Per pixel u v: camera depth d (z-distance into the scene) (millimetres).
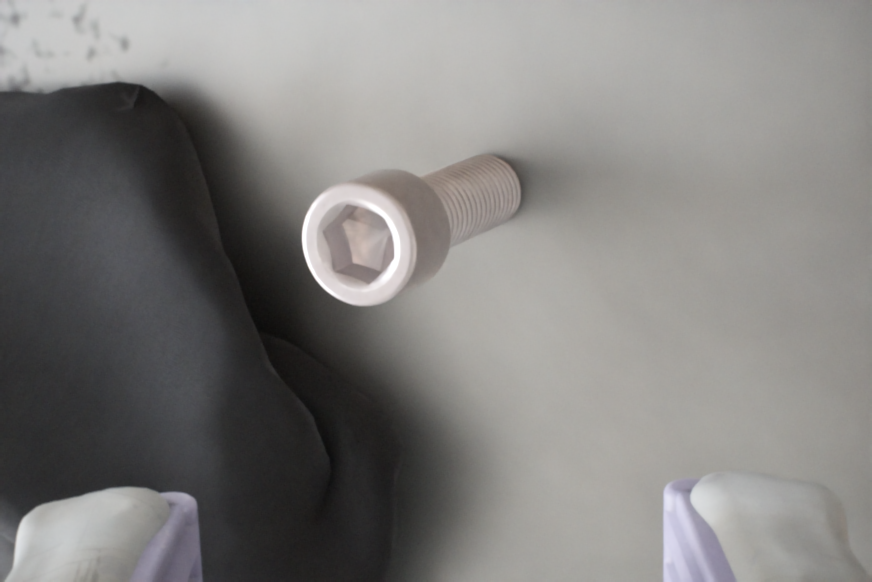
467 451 313
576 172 293
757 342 287
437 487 317
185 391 303
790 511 139
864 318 279
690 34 280
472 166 289
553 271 298
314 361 313
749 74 278
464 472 314
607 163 290
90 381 315
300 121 312
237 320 299
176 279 304
